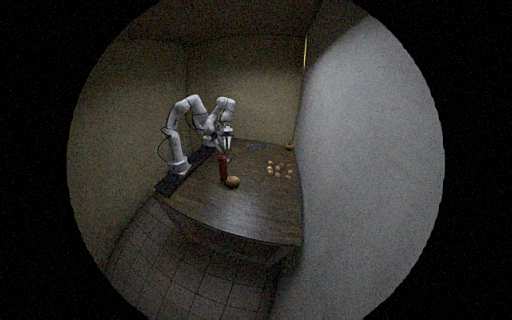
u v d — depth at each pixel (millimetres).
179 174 699
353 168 337
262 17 600
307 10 301
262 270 855
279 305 401
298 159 1345
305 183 919
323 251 364
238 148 1182
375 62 124
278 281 719
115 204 679
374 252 119
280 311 323
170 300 302
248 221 530
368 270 98
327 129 615
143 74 745
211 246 864
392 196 134
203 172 817
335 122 511
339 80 417
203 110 685
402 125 106
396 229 86
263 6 370
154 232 956
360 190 275
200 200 604
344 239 272
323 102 680
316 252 415
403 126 103
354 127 342
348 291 102
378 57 95
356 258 171
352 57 239
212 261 882
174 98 1565
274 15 532
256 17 605
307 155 997
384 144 184
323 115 685
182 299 385
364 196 248
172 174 689
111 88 346
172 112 618
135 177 1095
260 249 1068
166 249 838
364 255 148
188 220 1257
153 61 771
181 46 1067
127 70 444
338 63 378
